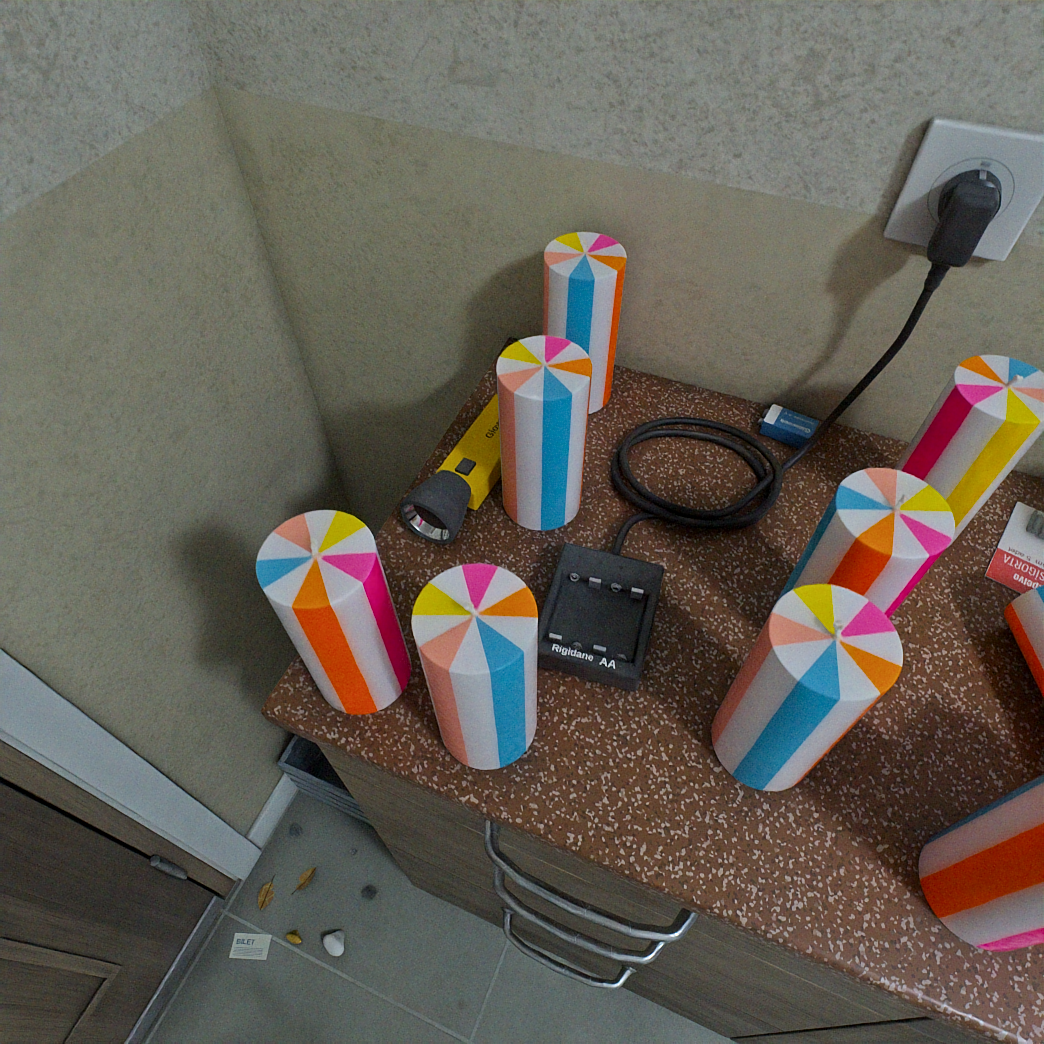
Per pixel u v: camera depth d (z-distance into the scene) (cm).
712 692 51.4
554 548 59.2
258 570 40.2
